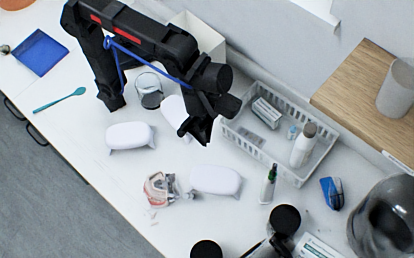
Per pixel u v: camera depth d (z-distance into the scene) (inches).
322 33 35.15
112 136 42.60
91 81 49.41
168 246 39.35
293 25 37.18
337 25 32.48
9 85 49.90
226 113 33.38
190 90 33.78
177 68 31.48
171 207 41.27
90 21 32.87
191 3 47.01
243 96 43.95
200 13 47.20
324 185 41.19
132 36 31.74
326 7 33.14
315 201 40.78
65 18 33.10
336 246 38.45
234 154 43.77
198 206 41.19
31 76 50.37
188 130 34.82
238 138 44.51
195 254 35.24
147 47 31.95
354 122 27.99
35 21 55.13
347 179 41.71
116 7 31.56
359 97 28.95
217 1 43.07
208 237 39.60
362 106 28.57
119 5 31.66
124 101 47.20
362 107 28.54
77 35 34.59
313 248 37.96
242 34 44.19
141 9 54.87
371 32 30.96
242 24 42.86
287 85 44.38
